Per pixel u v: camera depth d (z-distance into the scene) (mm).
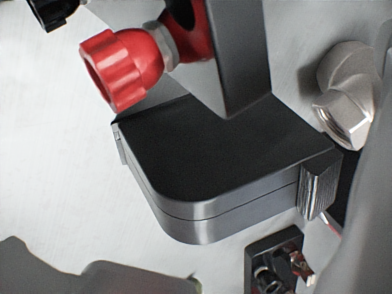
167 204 163
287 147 172
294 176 169
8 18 157
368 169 64
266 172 163
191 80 88
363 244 52
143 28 91
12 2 155
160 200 165
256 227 308
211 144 180
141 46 86
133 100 88
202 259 304
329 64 230
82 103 191
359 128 206
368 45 243
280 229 323
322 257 380
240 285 349
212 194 158
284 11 206
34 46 167
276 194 171
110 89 84
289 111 189
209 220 164
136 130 195
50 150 199
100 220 239
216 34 68
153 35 89
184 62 86
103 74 84
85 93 188
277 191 170
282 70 228
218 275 326
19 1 155
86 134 201
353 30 231
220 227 169
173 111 202
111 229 247
